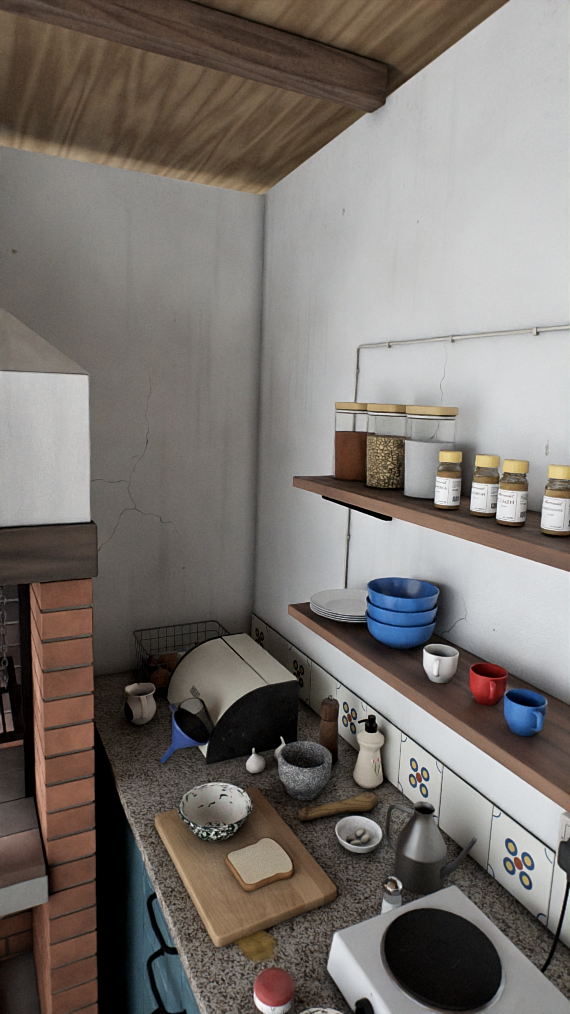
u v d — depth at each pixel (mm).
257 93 1623
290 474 2016
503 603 1229
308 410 1894
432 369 1387
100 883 2077
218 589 2256
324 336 1793
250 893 1182
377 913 1174
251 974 1041
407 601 1255
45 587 1362
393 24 1343
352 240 1647
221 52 1311
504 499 984
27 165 1781
